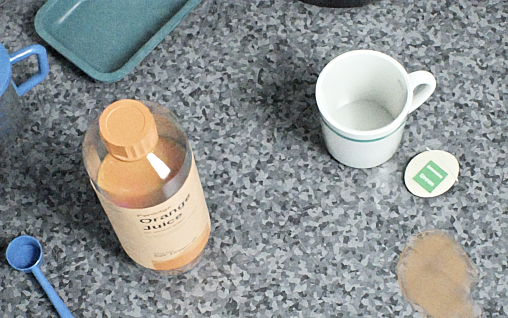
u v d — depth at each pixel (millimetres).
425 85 984
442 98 1032
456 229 983
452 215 988
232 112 1038
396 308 959
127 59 1063
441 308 956
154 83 1054
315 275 974
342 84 997
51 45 1050
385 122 1019
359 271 973
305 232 990
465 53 1049
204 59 1061
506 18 1061
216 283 976
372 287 967
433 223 986
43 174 1025
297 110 1035
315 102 1038
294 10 1076
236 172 1015
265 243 988
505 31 1055
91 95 1053
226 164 1019
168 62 1062
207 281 978
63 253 995
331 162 1014
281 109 1037
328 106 1004
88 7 1088
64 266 990
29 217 1010
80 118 1045
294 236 989
